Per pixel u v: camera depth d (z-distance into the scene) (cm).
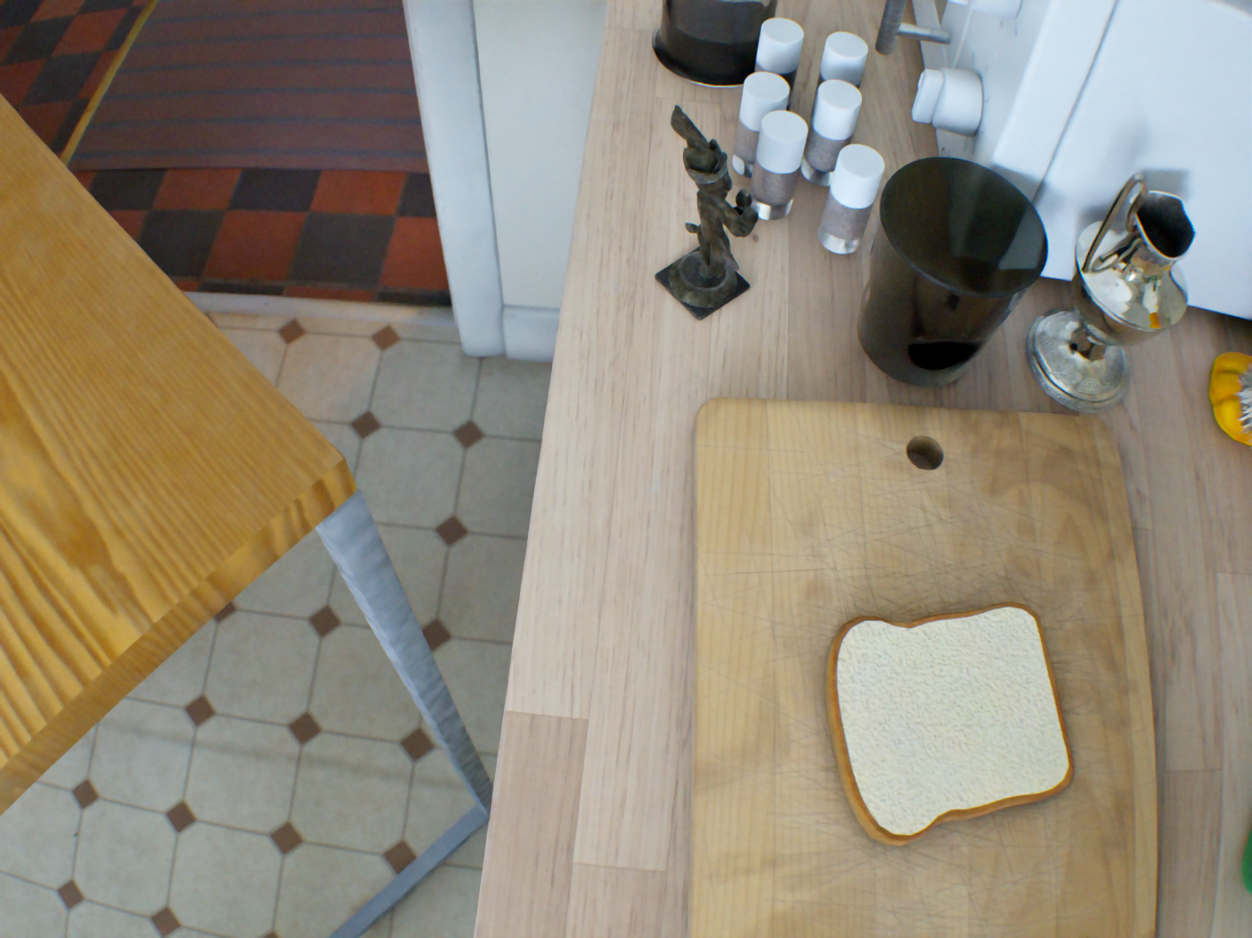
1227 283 55.2
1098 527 51.4
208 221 177.6
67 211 54.0
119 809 135.2
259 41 197.5
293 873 132.2
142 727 140.3
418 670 74.0
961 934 43.1
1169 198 46.5
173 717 141.0
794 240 61.4
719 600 50.2
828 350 58.2
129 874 131.3
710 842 45.4
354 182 180.3
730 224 53.5
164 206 179.6
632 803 48.1
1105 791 45.6
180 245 175.5
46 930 126.9
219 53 196.6
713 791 46.4
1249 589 51.7
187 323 50.4
